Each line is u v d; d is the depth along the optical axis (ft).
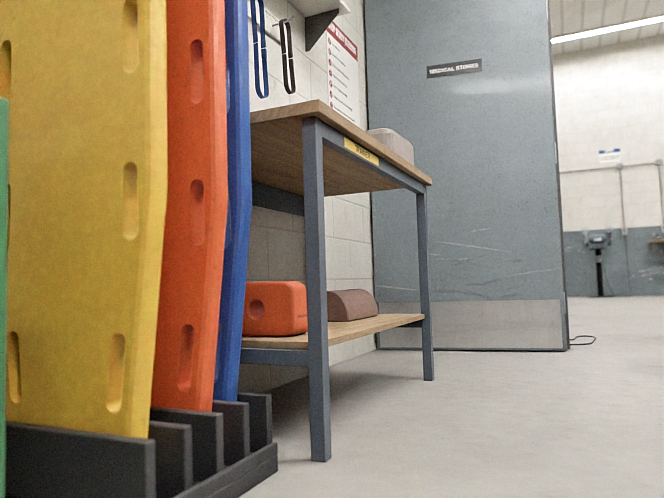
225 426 3.354
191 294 3.293
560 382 6.268
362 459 3.758
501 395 5.670
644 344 9.405
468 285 9.262
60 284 2.995
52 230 3.045
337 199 8.540
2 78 3.337
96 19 2.975
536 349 8.881
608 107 31.184
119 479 2.607
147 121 2.780
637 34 30.099
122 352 2.886
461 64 9.505
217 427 3.054
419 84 9.717
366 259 9.605
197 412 3.132
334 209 8.408
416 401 5.509
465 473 3.427
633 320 14.324
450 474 3.418
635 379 6.311
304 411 5.224
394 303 9.622
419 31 9.773
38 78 3.163
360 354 9.078
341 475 3.458
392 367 7.728
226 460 3.338
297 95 7.445
